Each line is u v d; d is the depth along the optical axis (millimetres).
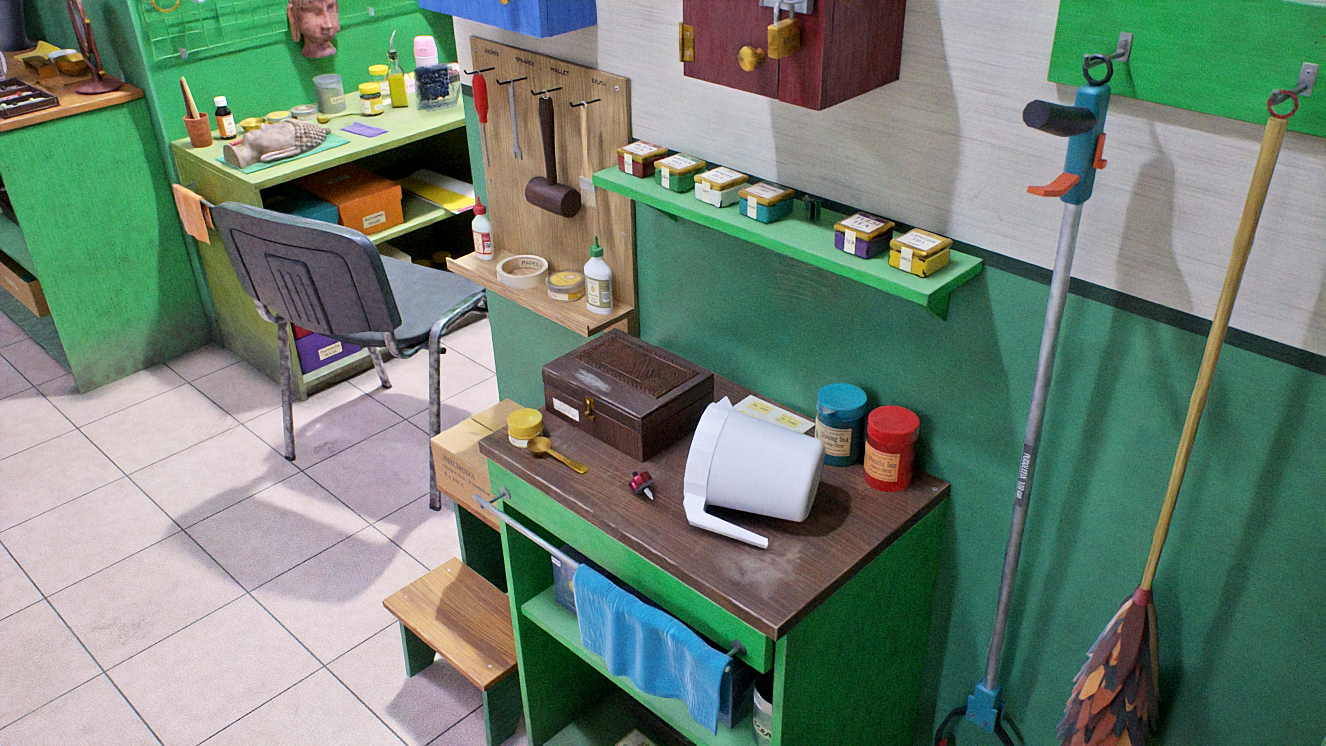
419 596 2261
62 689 2346
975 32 1281
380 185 3307
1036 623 1579
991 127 1316
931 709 1816
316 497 2895
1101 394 1355
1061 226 1224
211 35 3192
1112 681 1380
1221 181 1153
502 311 2266
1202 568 1353
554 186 1881
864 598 1508
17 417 3257
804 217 1512
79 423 3222
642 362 1724
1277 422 1213
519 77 1896
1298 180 1100
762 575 1428
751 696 1673
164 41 3103
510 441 1692
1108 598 1471
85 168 3129
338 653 2416
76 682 2362
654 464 1640
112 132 3147
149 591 2600
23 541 2768
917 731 1864
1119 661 1362
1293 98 1006
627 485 1598
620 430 1646
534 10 1639
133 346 3422
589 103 1757
